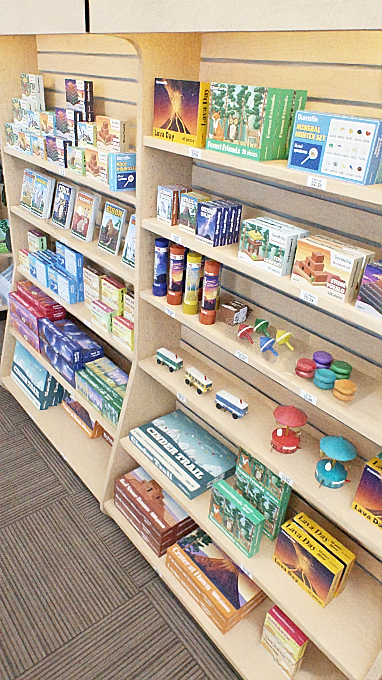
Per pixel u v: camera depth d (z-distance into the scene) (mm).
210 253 1355
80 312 2166
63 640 1685
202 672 1627
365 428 1103
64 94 2140
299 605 1392
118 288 1957
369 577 1489
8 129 2236
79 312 2166
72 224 2084
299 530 1431
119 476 2067
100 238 1956
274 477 1484
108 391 2083
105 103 1915
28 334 2545
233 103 1167
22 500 2211
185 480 1721
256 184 1427
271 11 813
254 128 1137
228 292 1650
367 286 1019
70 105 1940
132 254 1779
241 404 1551
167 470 1772
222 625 1601
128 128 1662
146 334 1813
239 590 1651
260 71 1310
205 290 1452
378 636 1329
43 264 2331
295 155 1071
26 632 1700
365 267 1079
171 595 1860
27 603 1791
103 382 2098
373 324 1015
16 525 2090
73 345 2177
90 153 1732
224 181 1525
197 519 1641
